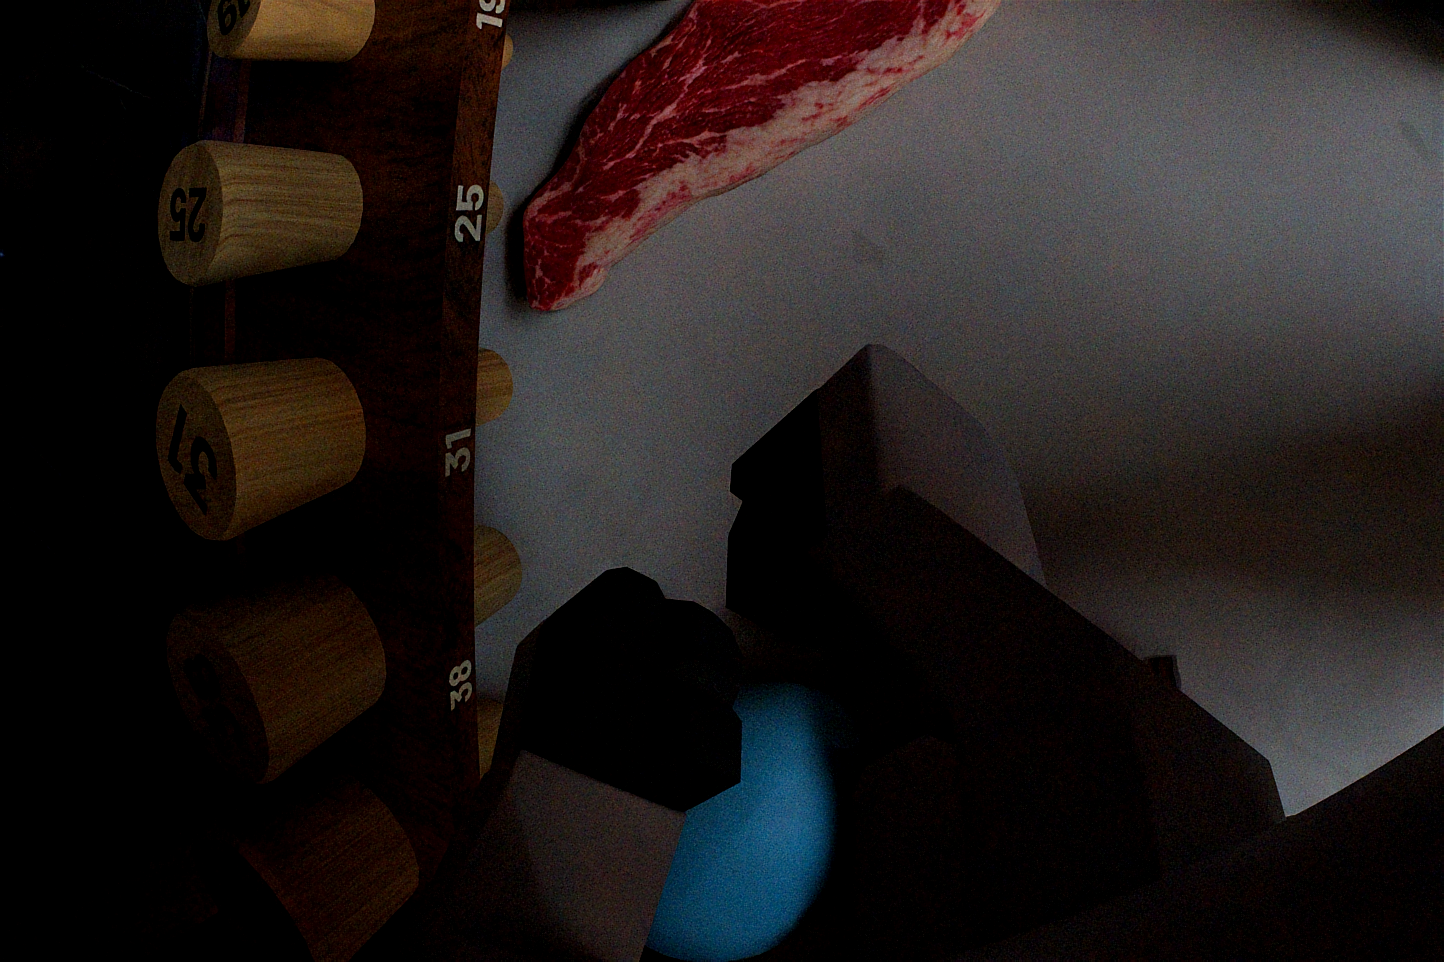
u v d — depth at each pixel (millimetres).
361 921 163
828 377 189
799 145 173
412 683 166
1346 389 142
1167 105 146
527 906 70
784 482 60
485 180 142
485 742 219
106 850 225
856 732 180
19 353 224
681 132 178
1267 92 136
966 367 176
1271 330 147
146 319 244
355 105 140
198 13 186
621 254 197
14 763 246
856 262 181
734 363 198
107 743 278
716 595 214
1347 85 127
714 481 207
